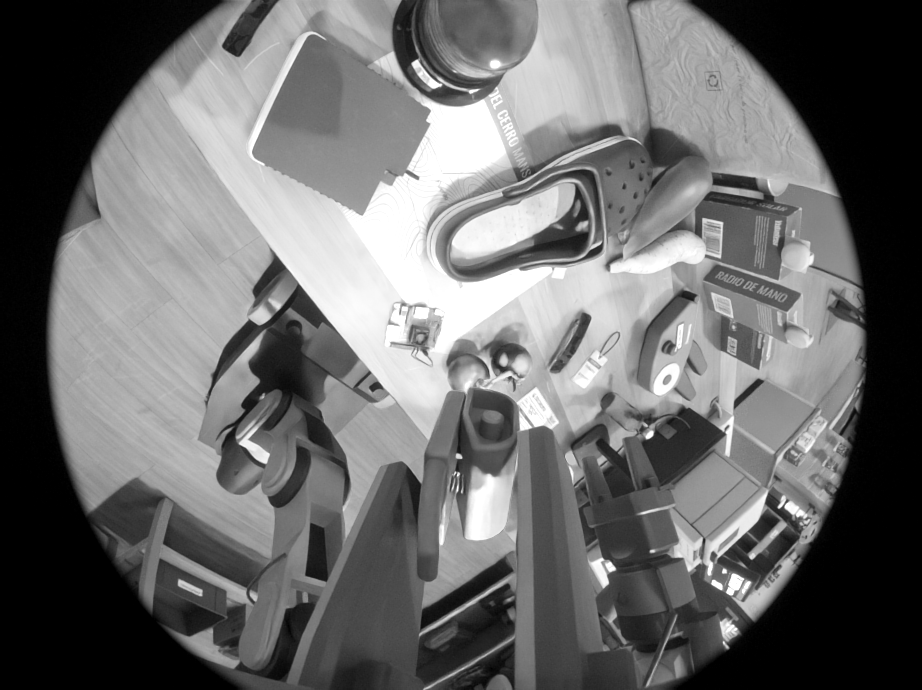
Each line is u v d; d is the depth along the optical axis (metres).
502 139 0.373
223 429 1.151
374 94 0.274
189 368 1.186
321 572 0.656
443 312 0.434
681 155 0.411
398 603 0.078
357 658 0.061
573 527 0.073
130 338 1.069
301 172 0.280
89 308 0.978
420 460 1.775
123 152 0.851
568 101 0.379
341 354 1.174
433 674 2.513
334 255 0.363
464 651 2.568
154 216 0.961
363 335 0.413
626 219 0.411
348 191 0.300
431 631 2.352
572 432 0.638
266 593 0.539
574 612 0.050
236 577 1.683
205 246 1.052
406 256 0.391
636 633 0.315
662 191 0.394
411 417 0.490
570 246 0.403
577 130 0.398
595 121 0.401
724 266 0.580
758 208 0.427
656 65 0.369
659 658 0.277
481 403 0.120
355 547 0.080
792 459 2.277
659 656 0.278
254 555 1.660
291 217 0.333
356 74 0.263
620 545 0.374
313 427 1.053
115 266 0.968
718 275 0.578
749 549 4.056
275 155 0.268
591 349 0.563
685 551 0.637
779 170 0.308
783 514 4.019
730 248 0.491
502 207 0.376
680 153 0.411
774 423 2.504
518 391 0.544
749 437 2.533
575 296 0.504
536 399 0.565
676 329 0.571
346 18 0.276
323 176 0.287
